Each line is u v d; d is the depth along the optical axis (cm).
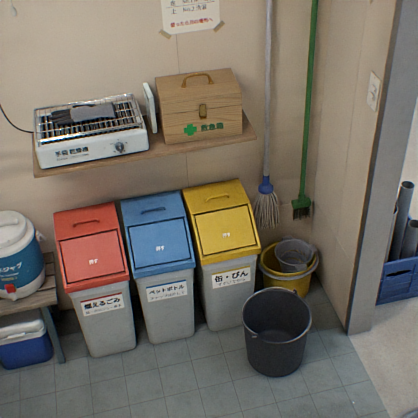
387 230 242.7
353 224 250.5
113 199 264.4
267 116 251.4
